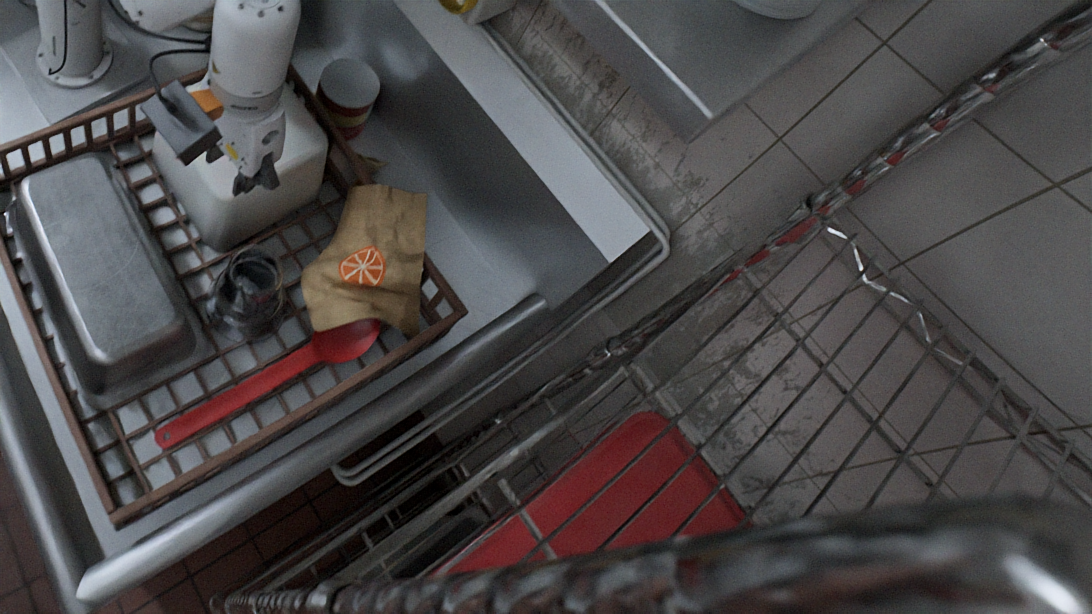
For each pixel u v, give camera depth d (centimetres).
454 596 22.0
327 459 81.9
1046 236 50.0
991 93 46.2
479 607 19.9
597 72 86.6
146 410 87.1
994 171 51.7
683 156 78.7
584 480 73.4
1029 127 49.0
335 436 83.4
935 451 61.6
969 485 59.9
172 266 100.5
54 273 87.5
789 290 70.7
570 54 89.6
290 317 98.0
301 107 104.7
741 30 45.5
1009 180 51.0
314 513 153.3
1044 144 48.5
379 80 120.0
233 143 76.2
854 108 60.2
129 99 107.4
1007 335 54.0
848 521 9.8
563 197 90.6
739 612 10.7
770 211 70.5
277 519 151.5
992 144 51.4
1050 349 51.9
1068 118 47.0
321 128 113.7
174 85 70.6
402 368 96.6
